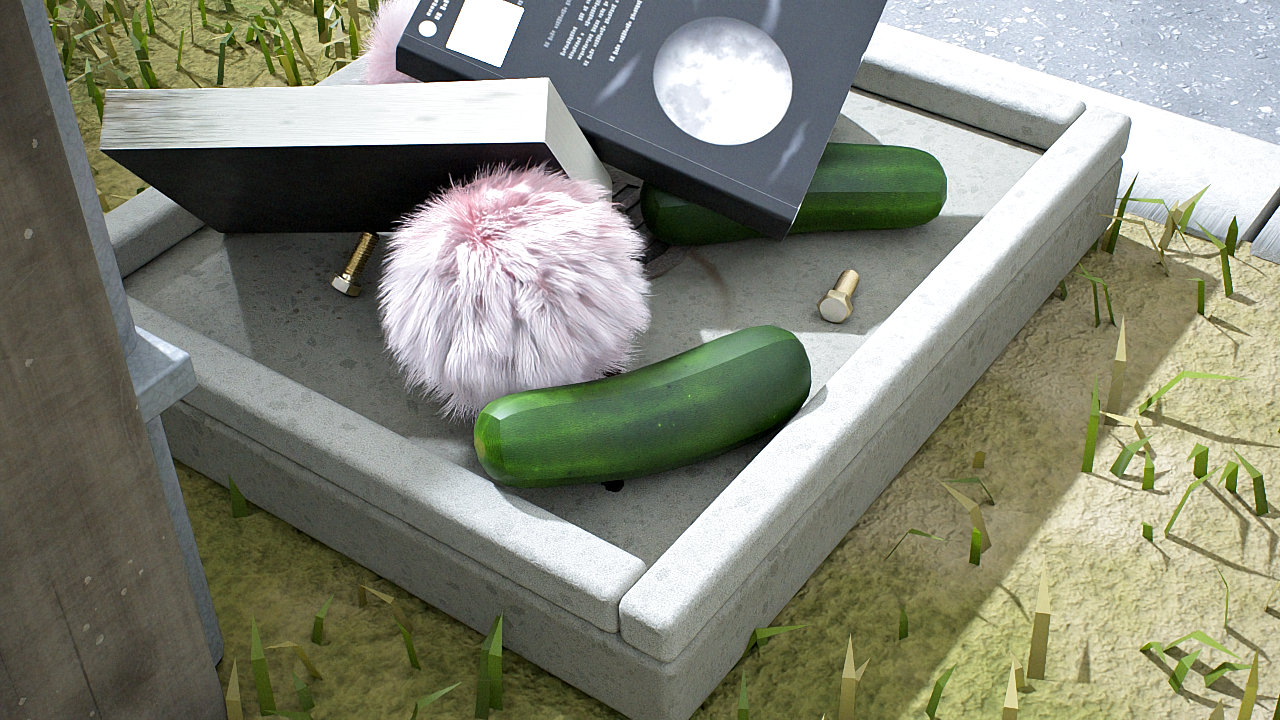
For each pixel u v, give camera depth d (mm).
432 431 726
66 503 539
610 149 769
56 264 499
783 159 771
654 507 687
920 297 750
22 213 482
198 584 660
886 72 912
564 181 693
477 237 673
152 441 607
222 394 715
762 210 764
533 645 671
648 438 669
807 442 680
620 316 695
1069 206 825
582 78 770
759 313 783
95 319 520
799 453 675
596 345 692
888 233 829
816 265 810
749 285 799
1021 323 831
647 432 668
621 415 665
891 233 829
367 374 756
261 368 724
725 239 812
